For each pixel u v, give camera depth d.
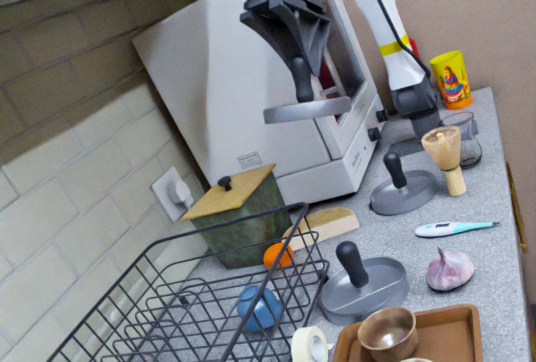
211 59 0.850
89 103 0.795
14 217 0.631
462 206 0.756
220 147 0.952
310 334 0.551
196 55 0.853
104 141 0.814
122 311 0.778
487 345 0.497
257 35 0.805
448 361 0.493
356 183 0.934
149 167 0.905
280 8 0.576
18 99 0.666
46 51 0.725
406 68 0.906
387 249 0.739
